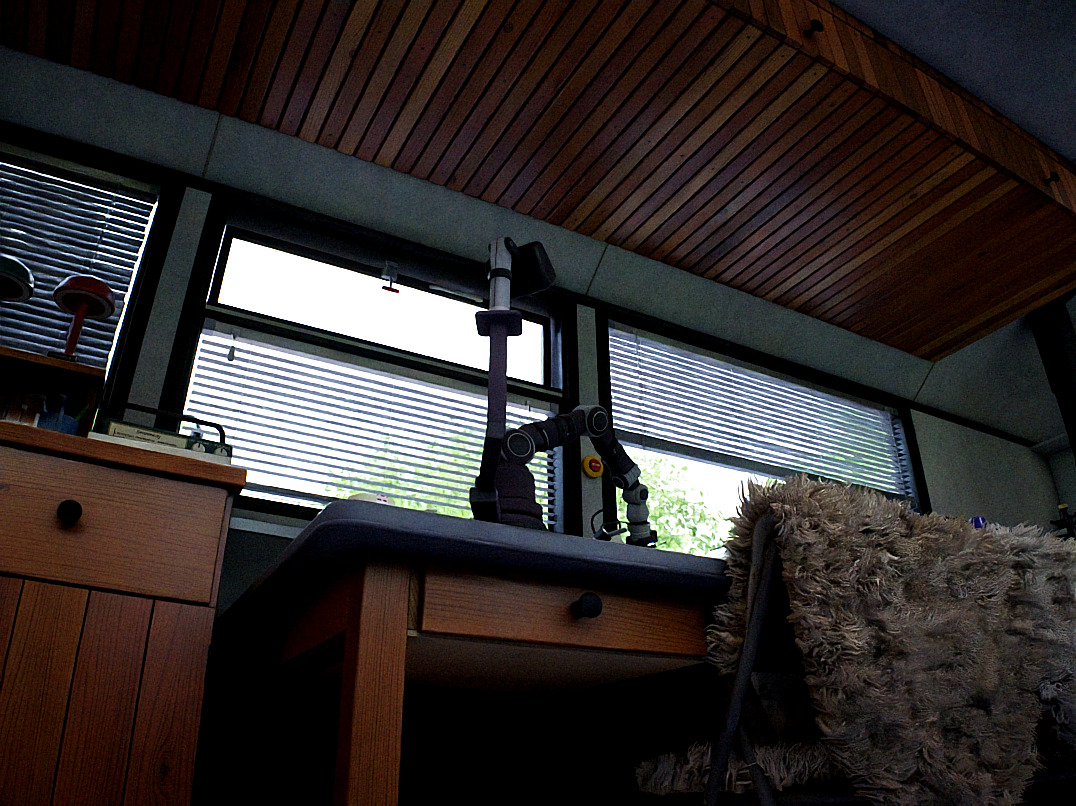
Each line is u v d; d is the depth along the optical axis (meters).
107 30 1.564
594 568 0.994
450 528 0.903
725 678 1.929
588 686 1.307
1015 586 1.179
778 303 2.496
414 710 1.569
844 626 0.955
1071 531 2.054
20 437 1.050
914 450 2.763
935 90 1.905
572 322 2.216
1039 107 2.079
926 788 0.919
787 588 0.983
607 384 2.183
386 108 1.788
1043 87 2.015
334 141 1.877
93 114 1.702
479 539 0.910
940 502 2.721
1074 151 2.222
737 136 1.870
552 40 1.627
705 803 1.017
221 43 1.612
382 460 1.817
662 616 1.061
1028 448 3.197
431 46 1.638
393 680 0.862
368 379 1.868
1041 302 2.478
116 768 0.954
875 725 0.909
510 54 1.663
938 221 2.131
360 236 1.991
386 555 0.920
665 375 2.369
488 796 1.563
